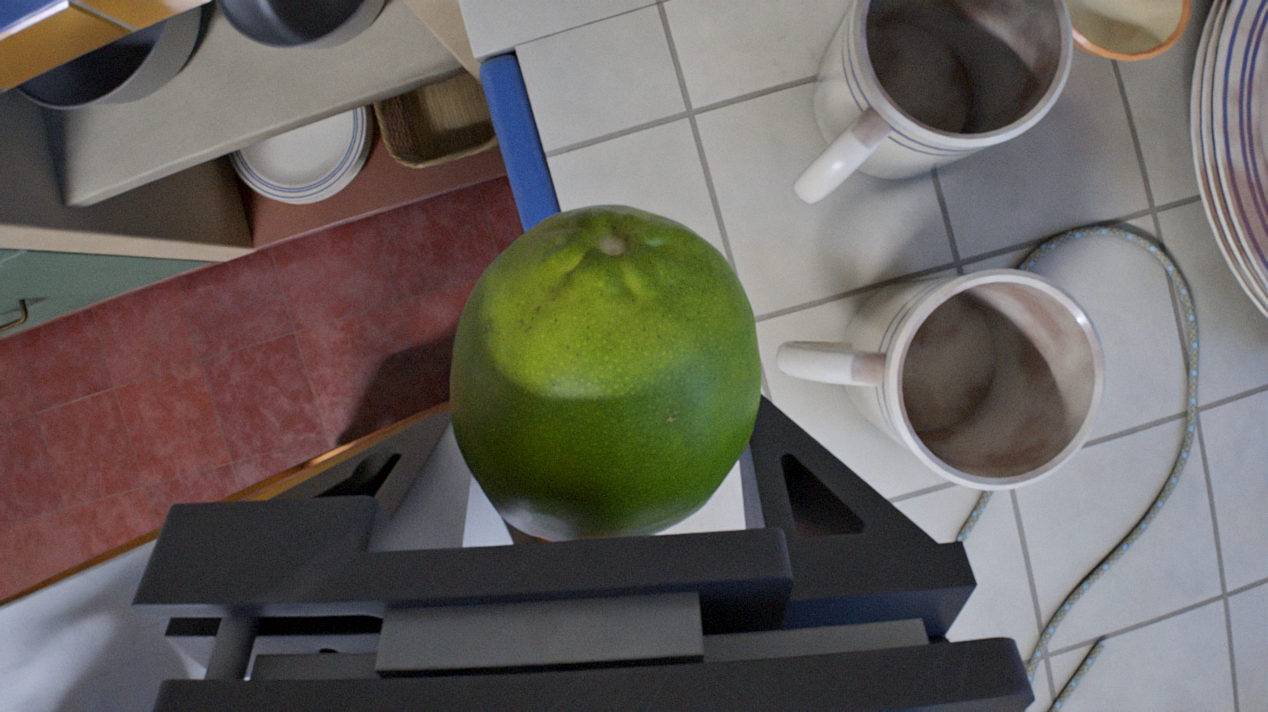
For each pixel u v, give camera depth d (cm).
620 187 35.4
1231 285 34.6
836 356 27.1
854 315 35.4
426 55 74.7
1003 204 34.8
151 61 67.6
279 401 129.1
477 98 114.1
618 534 12.2
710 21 34.7
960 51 33.1
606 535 12.1
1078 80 34.2
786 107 34.8
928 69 33.8
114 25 40.1
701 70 34.9
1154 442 35.3
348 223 126.5
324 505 10.0
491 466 11.6
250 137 76.4
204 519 9.9
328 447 129.4
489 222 125.7
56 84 71.7
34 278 90.7
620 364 10.4
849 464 35.9
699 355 10.8
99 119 76.4
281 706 8.1
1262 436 35.1
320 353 128.2
